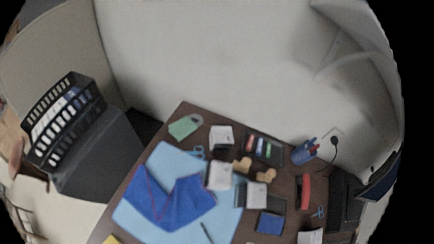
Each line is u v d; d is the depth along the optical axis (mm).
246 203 276
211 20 298
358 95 182
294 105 366
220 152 453
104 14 379
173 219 280
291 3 165
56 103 304
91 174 316
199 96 551
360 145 252
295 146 484
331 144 353
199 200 331
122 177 502
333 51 176
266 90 386
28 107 236
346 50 145
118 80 747
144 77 613
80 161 266
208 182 311
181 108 578
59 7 175
